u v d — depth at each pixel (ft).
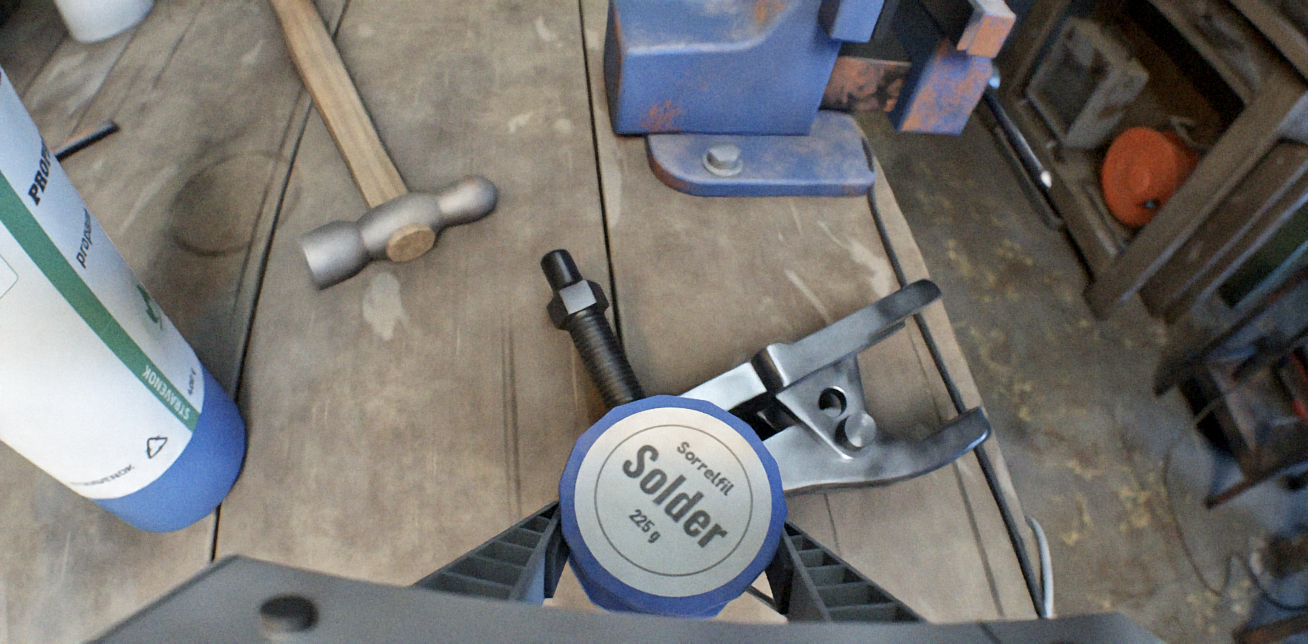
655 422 0.510
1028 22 5.721
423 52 1.420
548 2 1.593
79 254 0.489
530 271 1.109
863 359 1.096
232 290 1.007
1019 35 5.880
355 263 1.005
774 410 0.966
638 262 1.150
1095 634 0.212
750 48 1.128
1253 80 3.484
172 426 0.662
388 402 0.942
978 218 5.749
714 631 0.221
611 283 1.160
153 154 1.156
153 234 1.047
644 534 0.463
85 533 0.743
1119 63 4.984
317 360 0.962
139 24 1.413
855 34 1.039
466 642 0.197
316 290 1.031
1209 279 4.881
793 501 0.940
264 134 1.220
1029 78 7.433
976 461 1.012
